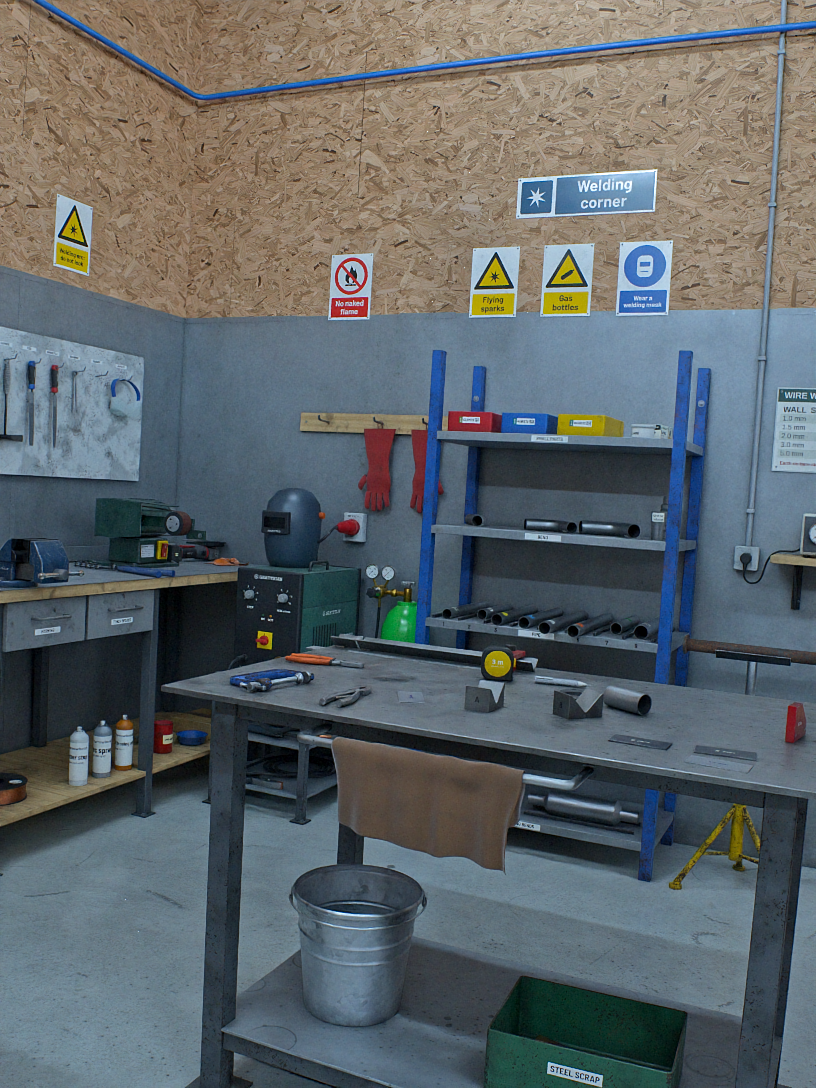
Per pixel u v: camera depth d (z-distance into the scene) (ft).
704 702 6.920
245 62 14.662
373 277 13.903
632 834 11.360
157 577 11.922
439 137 13.431
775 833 5.118
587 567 12.786
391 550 13.920
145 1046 7.213
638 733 5.860
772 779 4.996
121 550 13.183
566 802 11.739
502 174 13.082
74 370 13.111
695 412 12.027
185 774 14.104
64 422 13.028
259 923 9.438
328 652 8.092
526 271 12.992
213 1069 6.646
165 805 12.700
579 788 12.917
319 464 14.347
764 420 11.840
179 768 14.378
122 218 13.777
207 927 6.622
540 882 10.897
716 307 12.024
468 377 13.371
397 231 13.731
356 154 13.953
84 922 9.188
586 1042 6.584
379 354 13.902
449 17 13.314
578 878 11.074
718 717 6.440
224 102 14.833
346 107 13.995
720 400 12.043
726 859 11.923
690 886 11.002
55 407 12.740
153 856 10.946
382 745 5.650
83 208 13.071
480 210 13.225
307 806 13.040
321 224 14.215
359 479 14.090
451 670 7.608
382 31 13.729
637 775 5.424
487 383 13.263
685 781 5.318
